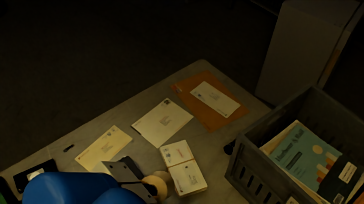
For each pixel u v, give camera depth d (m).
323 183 1.010
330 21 1.831
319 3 1.965
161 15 3.291
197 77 1.559
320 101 1.157
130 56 2.834
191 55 2.879
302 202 0.894
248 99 1.479
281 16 1.996
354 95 2.636
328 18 1.852
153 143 1.292
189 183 1.150
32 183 0.371
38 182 0.368
